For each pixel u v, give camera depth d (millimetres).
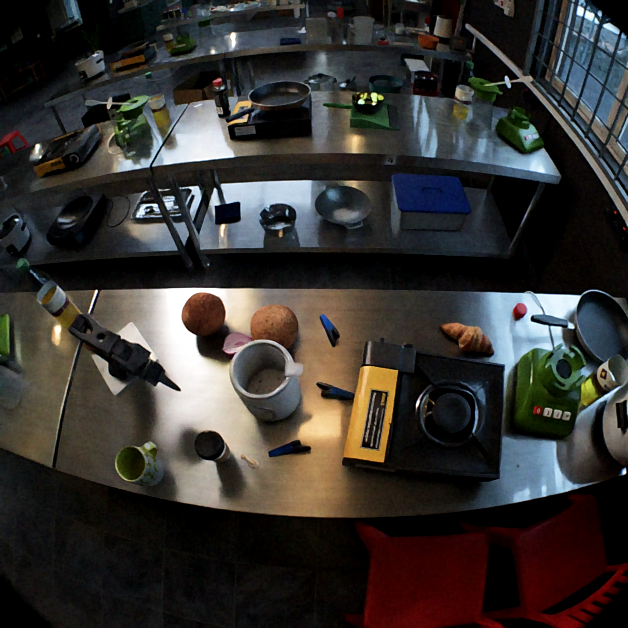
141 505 1419
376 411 745
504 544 994
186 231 1998
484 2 1830
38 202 2681
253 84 2907
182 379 901
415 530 1344
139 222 2073
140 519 1382
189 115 1617
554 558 865
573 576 804
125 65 2278
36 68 5162
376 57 3794
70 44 6033
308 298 1011
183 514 1407
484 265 2040
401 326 955
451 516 1360
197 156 1400
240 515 1411
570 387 711
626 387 672
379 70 3539
